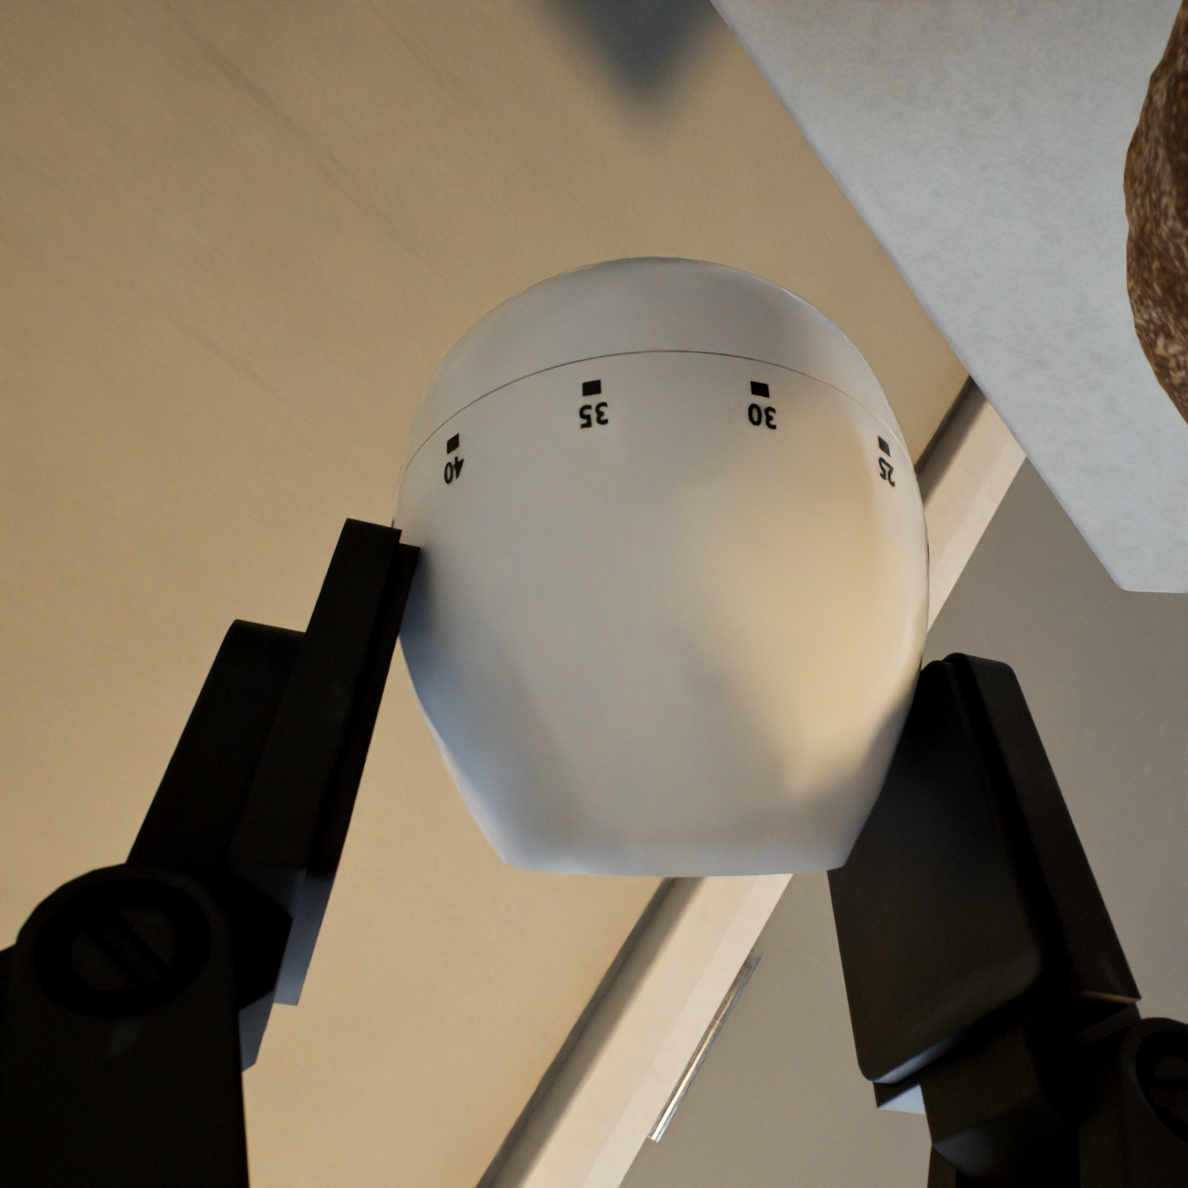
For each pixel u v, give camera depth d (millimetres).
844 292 454
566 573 84
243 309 302
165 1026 59
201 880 66
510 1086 371
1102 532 236
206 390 297
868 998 101
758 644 81
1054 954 80
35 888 277
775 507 85
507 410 94
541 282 109
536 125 357
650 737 79
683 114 396
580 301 101
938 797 98
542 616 84
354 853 331
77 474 278
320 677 77
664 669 80
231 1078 58
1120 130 151
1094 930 81
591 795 80
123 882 65
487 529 89
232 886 68
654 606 81
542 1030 378
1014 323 194
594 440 88
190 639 298
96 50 276
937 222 183
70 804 281
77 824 283
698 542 83
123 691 288
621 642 81
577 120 367
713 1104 434
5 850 273
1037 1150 80
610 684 80
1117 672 615
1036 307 188
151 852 72
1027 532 552
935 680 104
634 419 89
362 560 88
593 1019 389
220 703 82
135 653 289
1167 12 134
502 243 352
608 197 377
